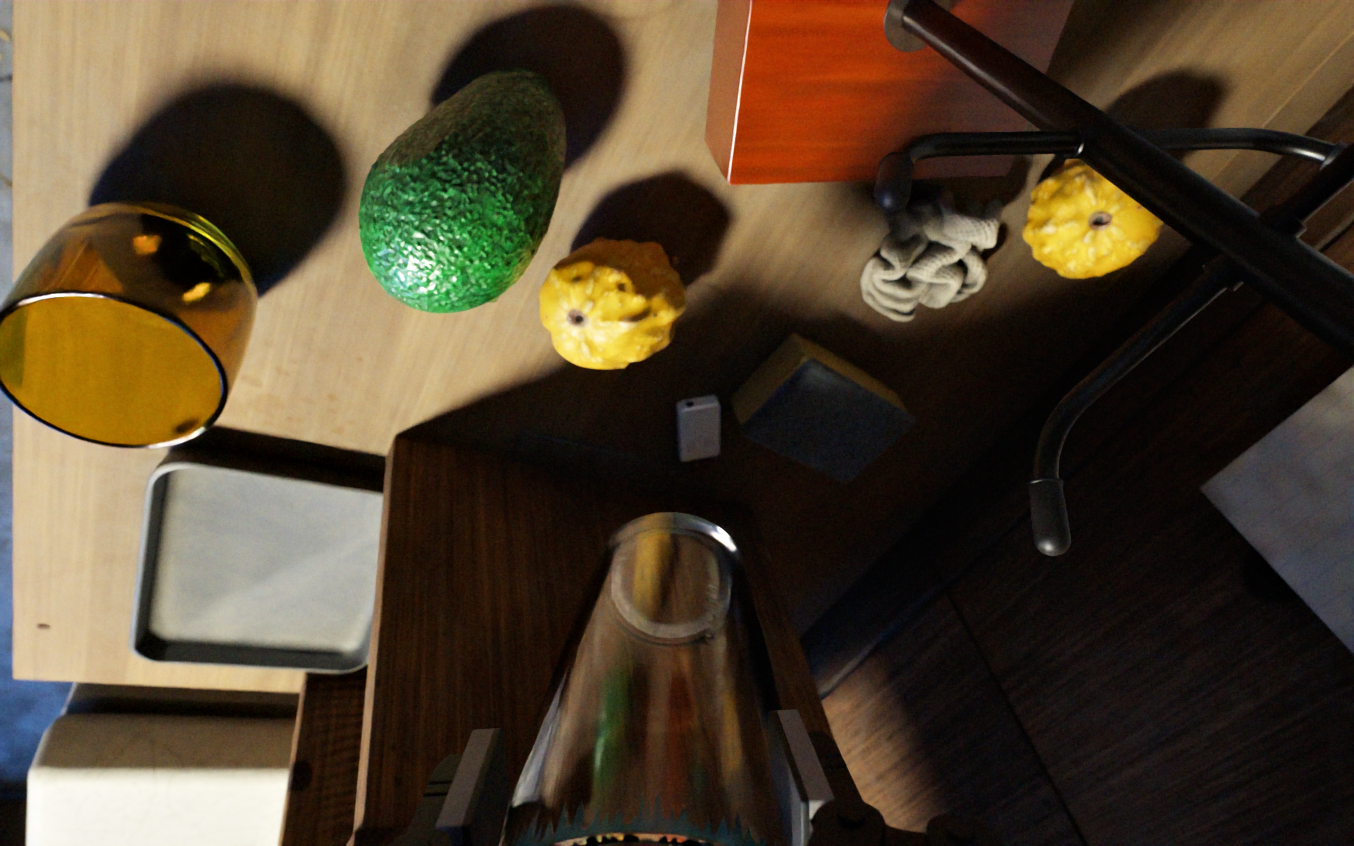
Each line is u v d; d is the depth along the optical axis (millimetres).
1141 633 467
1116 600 484
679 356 450
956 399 531
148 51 291
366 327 392
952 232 396
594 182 365
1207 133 218
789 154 327
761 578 509
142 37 287
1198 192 180
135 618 471
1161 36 377
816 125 321
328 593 522
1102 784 467
